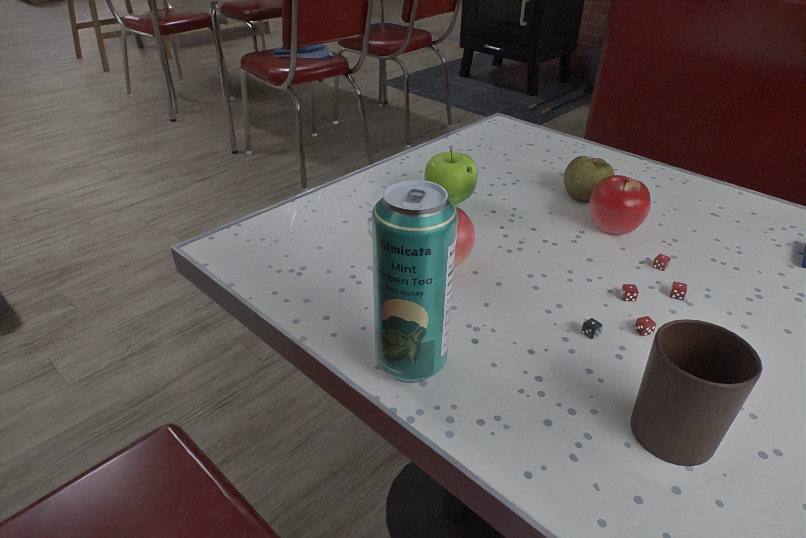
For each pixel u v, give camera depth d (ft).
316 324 2.078
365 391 1.805
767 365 1.931
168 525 2.445
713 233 2.638
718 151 4.372
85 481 2.615
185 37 15.655
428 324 1.681
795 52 3.787
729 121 4.233
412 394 1.806
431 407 1.763
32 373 5.238
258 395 5.051
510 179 3.077
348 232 2.608
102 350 5.497
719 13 3.996
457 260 2.273
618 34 4.532
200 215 7.653
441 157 2.763
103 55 12.800
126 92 11.786
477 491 1.554
